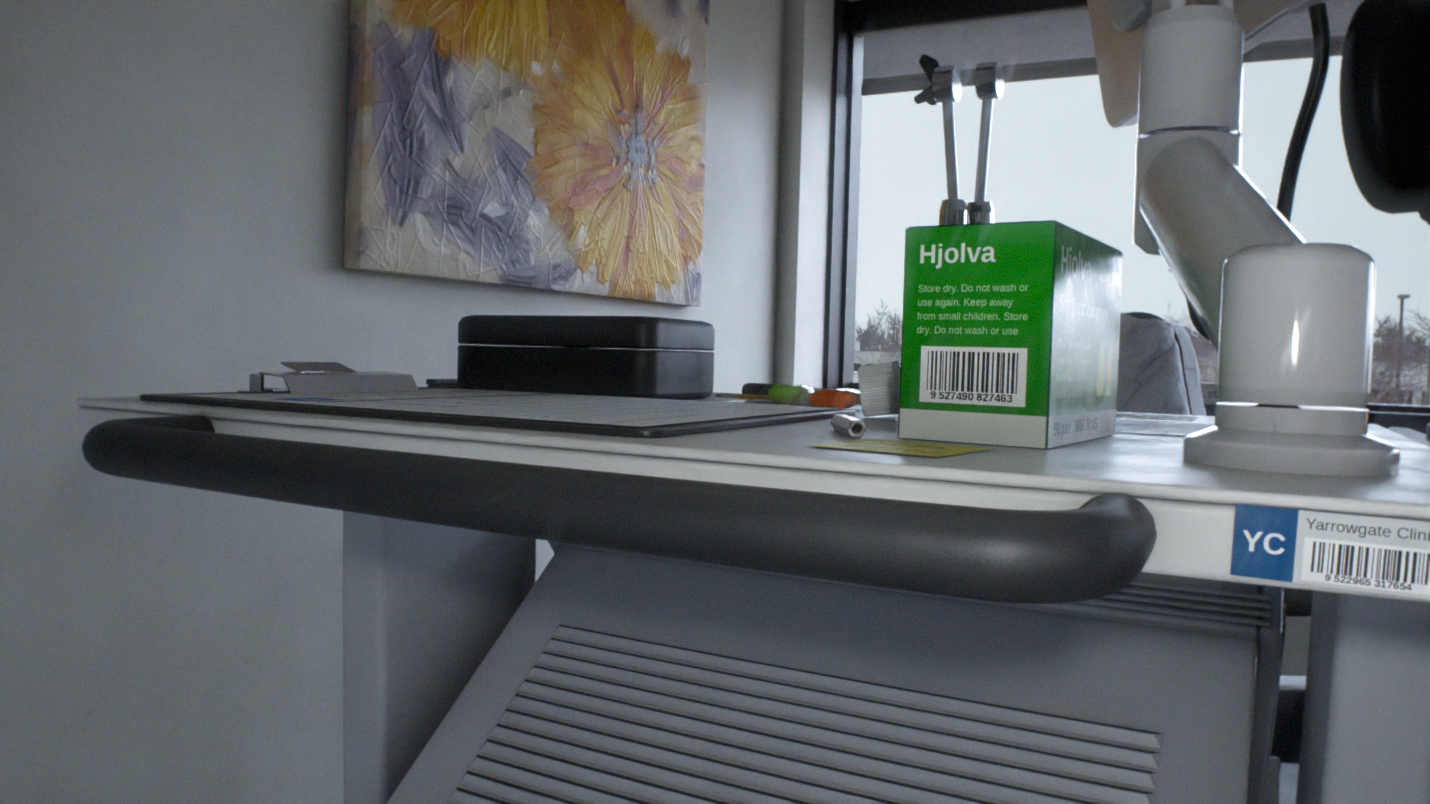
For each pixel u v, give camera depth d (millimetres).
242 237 1316
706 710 626
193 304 1259
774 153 2726
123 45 1157
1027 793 525
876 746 573
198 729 1289
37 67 1072
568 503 285
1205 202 401
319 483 334
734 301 2562
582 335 675
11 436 1071
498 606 770
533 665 697
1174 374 1218
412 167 1523
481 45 1640
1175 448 398
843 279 3010
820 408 564
